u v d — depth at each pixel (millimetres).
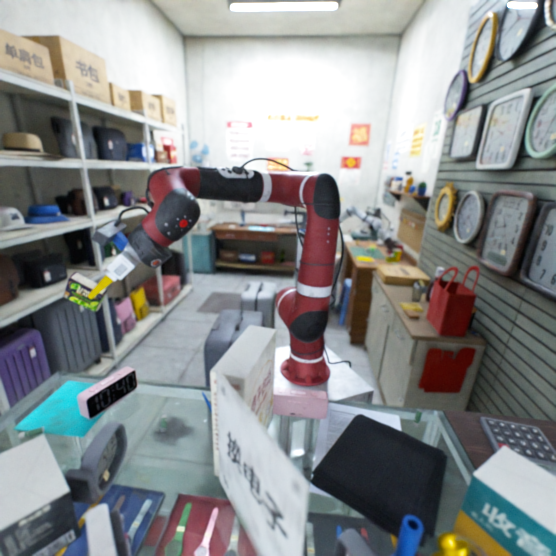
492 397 1621
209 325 3522
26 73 1747
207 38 4491
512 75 1663
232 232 4884
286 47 4423
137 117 2737
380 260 3208
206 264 5137
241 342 711
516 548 518
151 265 751
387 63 4358
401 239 3505
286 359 1402
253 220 5319
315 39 4354
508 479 550
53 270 2062
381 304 2513
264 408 767
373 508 634
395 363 2148
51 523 534
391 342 2277
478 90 1996
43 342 2117
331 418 882
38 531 521
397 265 2801
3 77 1548
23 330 1930
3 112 1992
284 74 4537
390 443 782
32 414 852
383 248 3733
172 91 4294
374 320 2795
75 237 2477
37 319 2056
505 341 1552
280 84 4586
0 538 482
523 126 1490
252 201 953
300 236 1224
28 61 1751
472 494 564
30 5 2118
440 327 1731
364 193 4974
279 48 4436
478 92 1994
